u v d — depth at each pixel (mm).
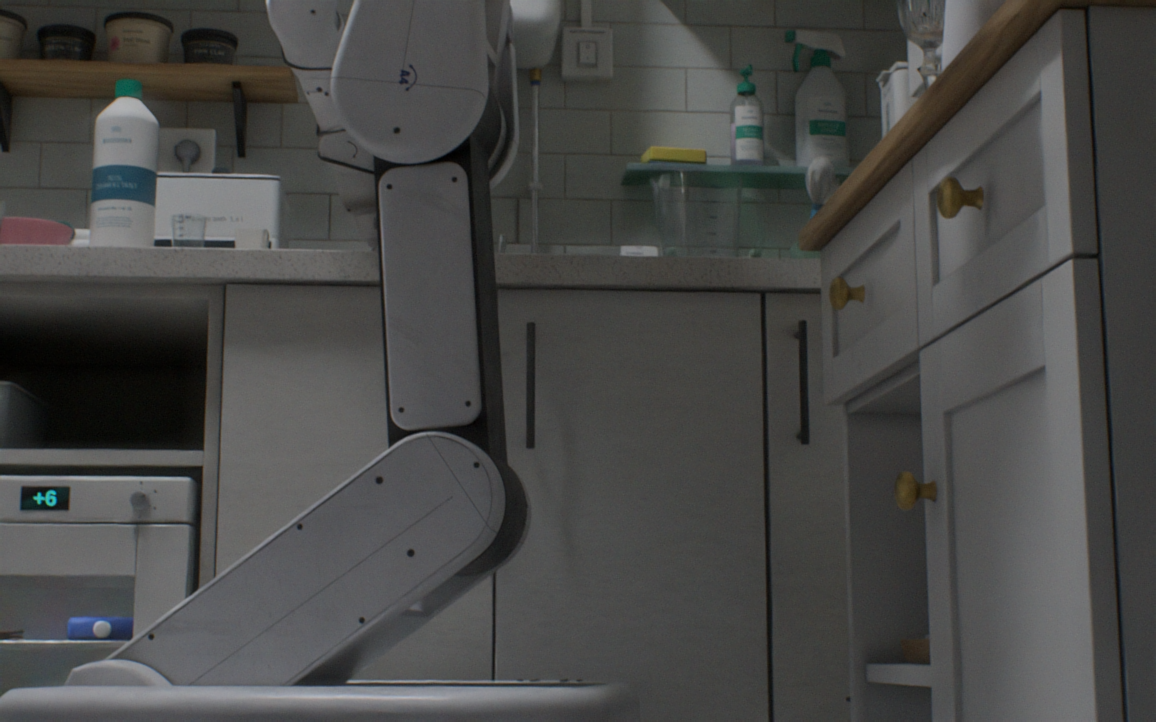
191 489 2132
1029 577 1220
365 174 2406
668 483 2195
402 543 1691
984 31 1250
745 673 2161
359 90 1765
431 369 1759
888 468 1812
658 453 2200
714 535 2188
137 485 2124
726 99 2892
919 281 1480
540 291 2224
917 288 1486
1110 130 1144
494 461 1734
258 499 2149
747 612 2175
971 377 1335
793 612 2179
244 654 1695
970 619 1351
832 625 2181
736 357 2230
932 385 1438
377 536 1696
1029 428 1224
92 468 2208
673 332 2229
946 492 1399
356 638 1685
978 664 1330
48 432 2699
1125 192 1137
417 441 1706
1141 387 1115
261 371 2177
